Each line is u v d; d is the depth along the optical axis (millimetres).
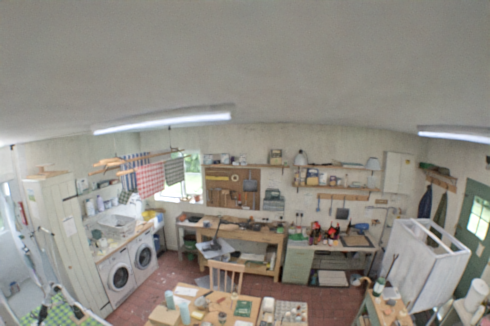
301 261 2658
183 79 589
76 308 1227
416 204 2255
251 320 1519
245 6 207
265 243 3401
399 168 2171
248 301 1740
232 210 3464
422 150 2042
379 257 2622
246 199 3261
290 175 2989
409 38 160
